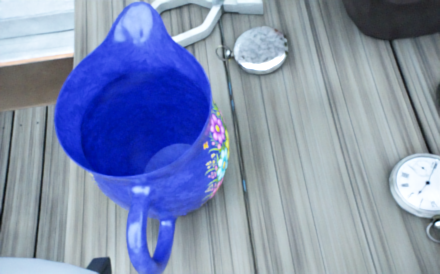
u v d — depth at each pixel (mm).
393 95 378
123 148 355
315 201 346
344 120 373
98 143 327
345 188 347
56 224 1213
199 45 426
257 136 376
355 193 345
